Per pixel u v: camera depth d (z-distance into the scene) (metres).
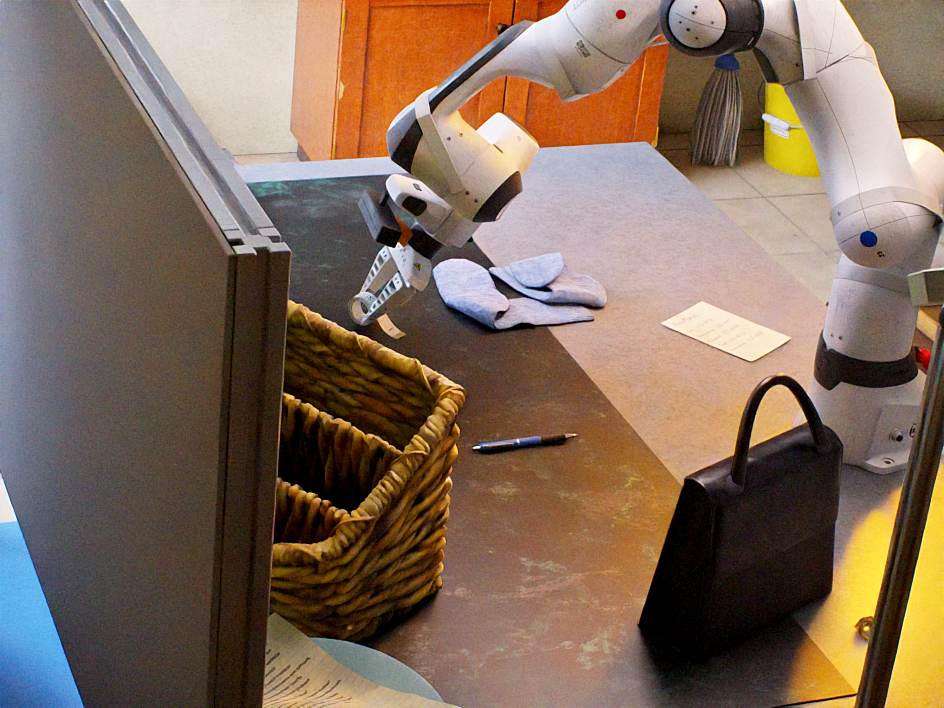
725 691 2.293
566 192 3.436
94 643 2.093
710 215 3.409
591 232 3.309
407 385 2.327
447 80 2.752
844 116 2.583
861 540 2.592
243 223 1.574
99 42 1.848
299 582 2.232
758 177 5.765
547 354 2.935
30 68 2.140
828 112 2.588
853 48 2.581
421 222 2.898
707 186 5.677
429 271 2.897
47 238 2.136
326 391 2.414
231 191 1.602
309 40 5.334
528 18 5.232
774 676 2.325
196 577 1.676
